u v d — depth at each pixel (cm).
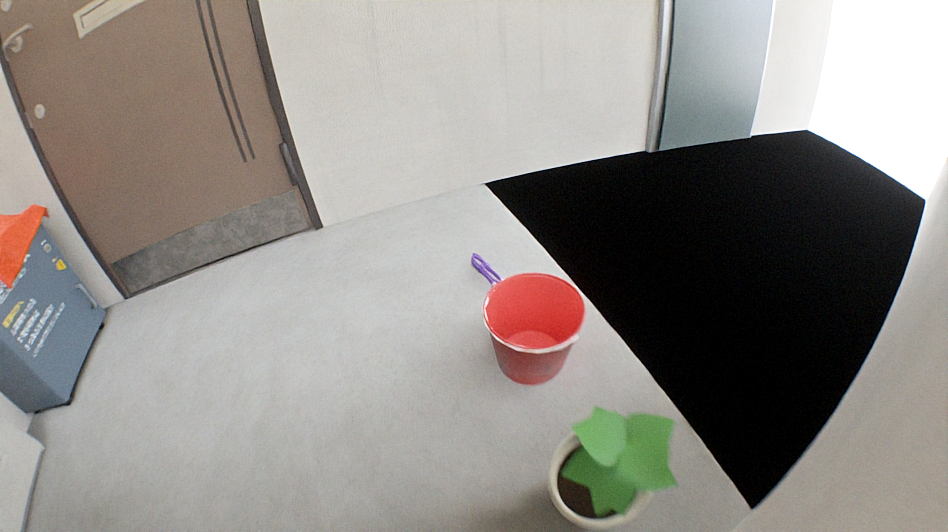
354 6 73.0
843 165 136.8
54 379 47.0
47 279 52.4
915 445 10.3
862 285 65.2
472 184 121.4
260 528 39.9
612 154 135.7
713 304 70.2
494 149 116.0
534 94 108.2
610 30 100.8
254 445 52.1
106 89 53.2
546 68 103.5
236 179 88.3
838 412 39.6
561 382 60.7
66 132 51.3
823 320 59.9
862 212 95.6
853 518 11.5
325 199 104.2
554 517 42.1
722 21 105.2
